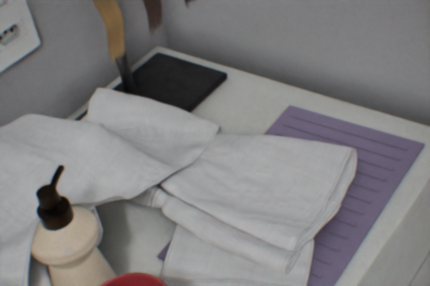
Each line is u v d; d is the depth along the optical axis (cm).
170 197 81.1
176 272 76.2
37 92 95.4
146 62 107.3
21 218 71.9
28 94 94.2
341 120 91.7
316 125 91.7
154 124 93.6
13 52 88.9
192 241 78.7
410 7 83.4
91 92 103.9
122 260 79.2
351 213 79.2
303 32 95.8
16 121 80.0
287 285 72.5
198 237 79.0
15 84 91.9
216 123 95.5
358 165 84.9
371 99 95.7
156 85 102.3
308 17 93.7
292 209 77.7
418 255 90.7
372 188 81.5
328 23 92.3
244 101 98.4
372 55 91.1
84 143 78.5
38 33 92.4
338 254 75.1
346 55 93.7
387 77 91.8
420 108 91.6
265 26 99.4
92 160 78.0
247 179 82.7
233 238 75.5
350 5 88.4
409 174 83.2
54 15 93.7
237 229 76.6
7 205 71.8
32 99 95.0
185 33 110.9
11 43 88.3
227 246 75.3
